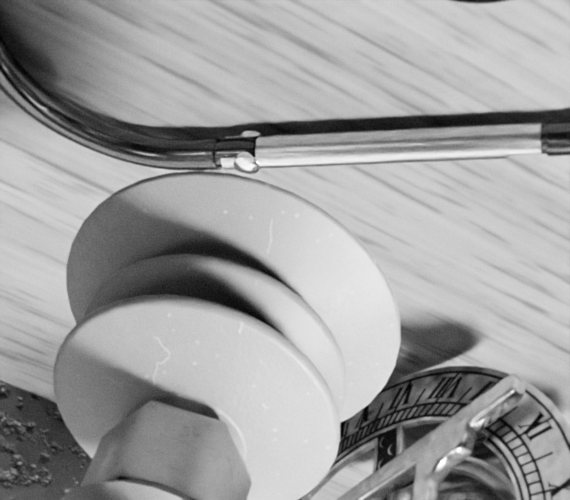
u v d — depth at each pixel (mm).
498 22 154
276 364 116
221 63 168
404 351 217
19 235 209
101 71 173
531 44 156
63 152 189
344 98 170
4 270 218
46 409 258
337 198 187
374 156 169
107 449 116
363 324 127
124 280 122
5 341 237
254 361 115
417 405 215
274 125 176
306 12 158
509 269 194
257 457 120
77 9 165
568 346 207
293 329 120
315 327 121
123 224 126
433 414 211
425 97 167
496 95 164
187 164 177
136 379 118
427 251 193
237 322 114
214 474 112
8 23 169
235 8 160
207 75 171
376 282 125
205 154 176
